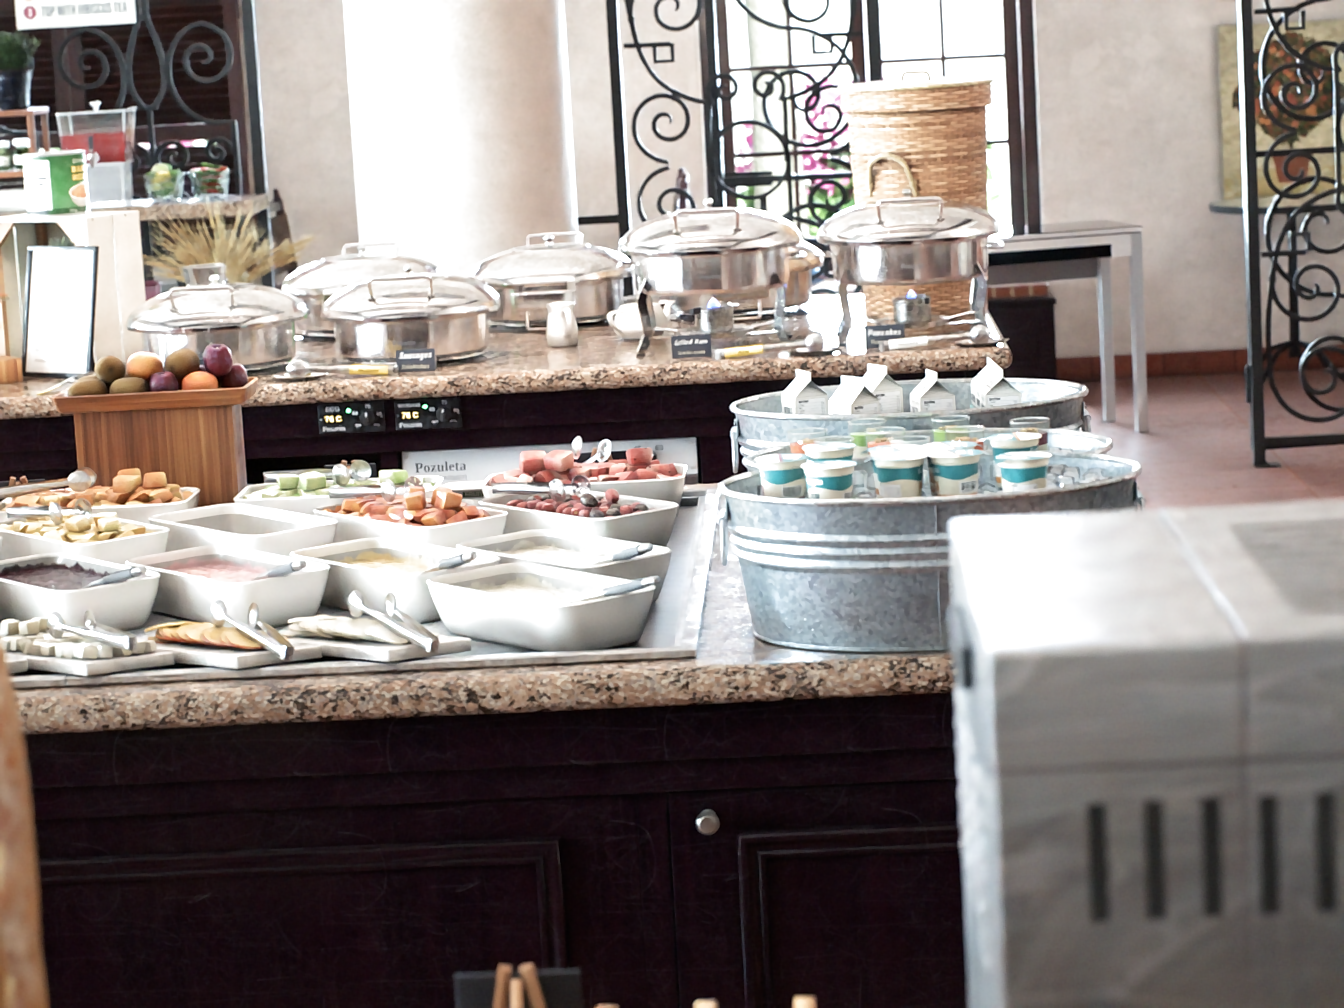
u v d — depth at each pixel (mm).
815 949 4306
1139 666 1738
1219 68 13702
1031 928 1762
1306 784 1744
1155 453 11834
